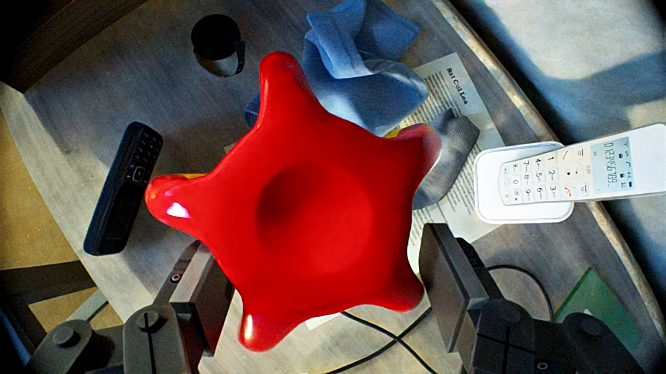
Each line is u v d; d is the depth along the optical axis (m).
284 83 0.085
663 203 0.348
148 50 0.329
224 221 0.081
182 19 0.338
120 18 0.329
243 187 0.081
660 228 0.371
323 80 0.324
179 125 0.325
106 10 0.305
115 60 0.323
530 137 0.379
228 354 0.306
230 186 0.081
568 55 0.349
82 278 0.452
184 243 0.313
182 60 0.333
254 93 0.340
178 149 0.322
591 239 0.376
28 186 0.842
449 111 0.353
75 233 0.298
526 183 0.304
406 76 0.340
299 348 0.316
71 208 0.301
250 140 0.082
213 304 0.086
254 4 0.351
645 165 0.200
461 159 0.356
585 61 0.335
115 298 0.297
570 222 0.374
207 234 0.081
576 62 0.346
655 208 0.363
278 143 0.082
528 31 0.373
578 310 0.355
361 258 0.088
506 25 0.394
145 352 0.060
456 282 0.082
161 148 0.320
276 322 0.086
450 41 0.379
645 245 0.410
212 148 0.327
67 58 0.316
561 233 0.370
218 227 0.081
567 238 0.371
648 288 0.382
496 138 0.372
